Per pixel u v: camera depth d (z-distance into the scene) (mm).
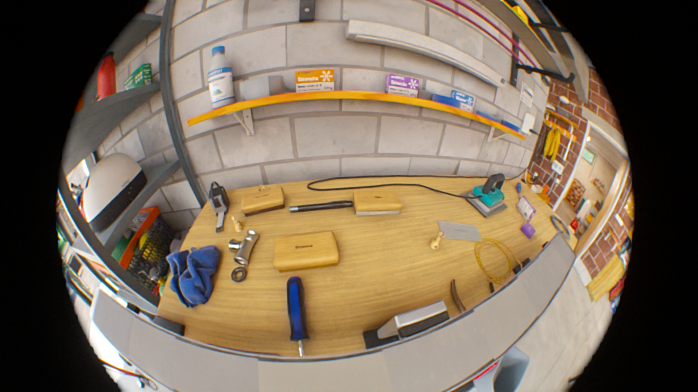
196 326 174
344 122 459
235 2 128
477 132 523
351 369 97
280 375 87
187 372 58
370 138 505
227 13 148
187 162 401
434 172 631
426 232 373
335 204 423
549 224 381
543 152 1382
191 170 424
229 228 366
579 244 894
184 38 141
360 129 480
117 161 136
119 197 149
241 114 377
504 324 103
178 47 152
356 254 327
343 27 265
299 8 195
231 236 347
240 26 197
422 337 115
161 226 465
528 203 393
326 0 195
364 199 411
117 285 225
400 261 314
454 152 578
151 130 281
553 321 486
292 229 375
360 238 360
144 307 265
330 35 279
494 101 426
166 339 74
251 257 308
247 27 207
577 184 1770
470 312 126
